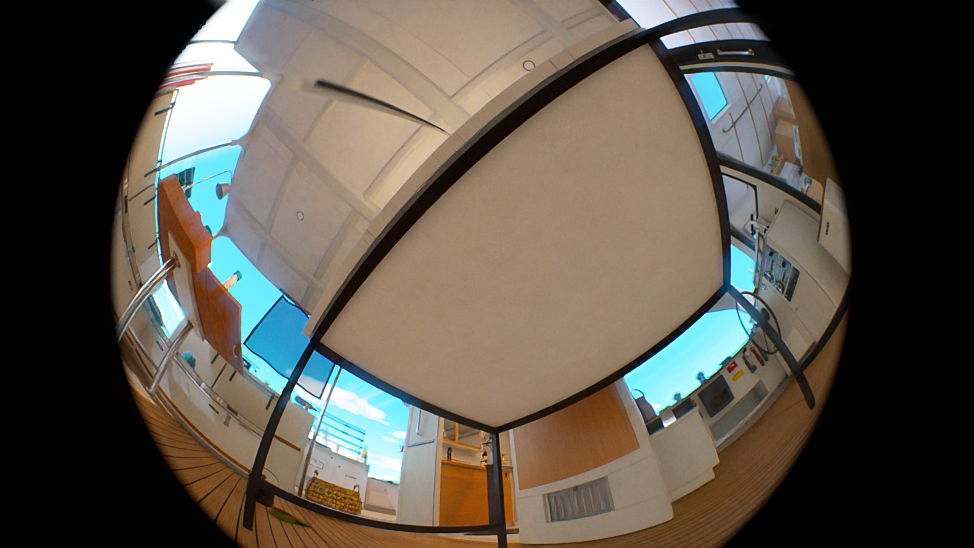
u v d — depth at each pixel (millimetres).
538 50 1101
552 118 373
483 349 692
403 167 1554
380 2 758
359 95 91
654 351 744
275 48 731
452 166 394
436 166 400
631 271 562
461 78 1230
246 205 1528
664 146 382
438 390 823
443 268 540
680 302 643
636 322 672
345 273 512
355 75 1114
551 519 724
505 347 691
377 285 559
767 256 710
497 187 447
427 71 1184
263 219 1639
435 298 584
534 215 479
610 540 321
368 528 706
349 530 506
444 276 551
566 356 735
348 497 835
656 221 484
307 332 626
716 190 411
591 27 926
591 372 809
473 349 691
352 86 1172
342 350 701
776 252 592
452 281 559
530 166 425
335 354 702
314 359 1956
